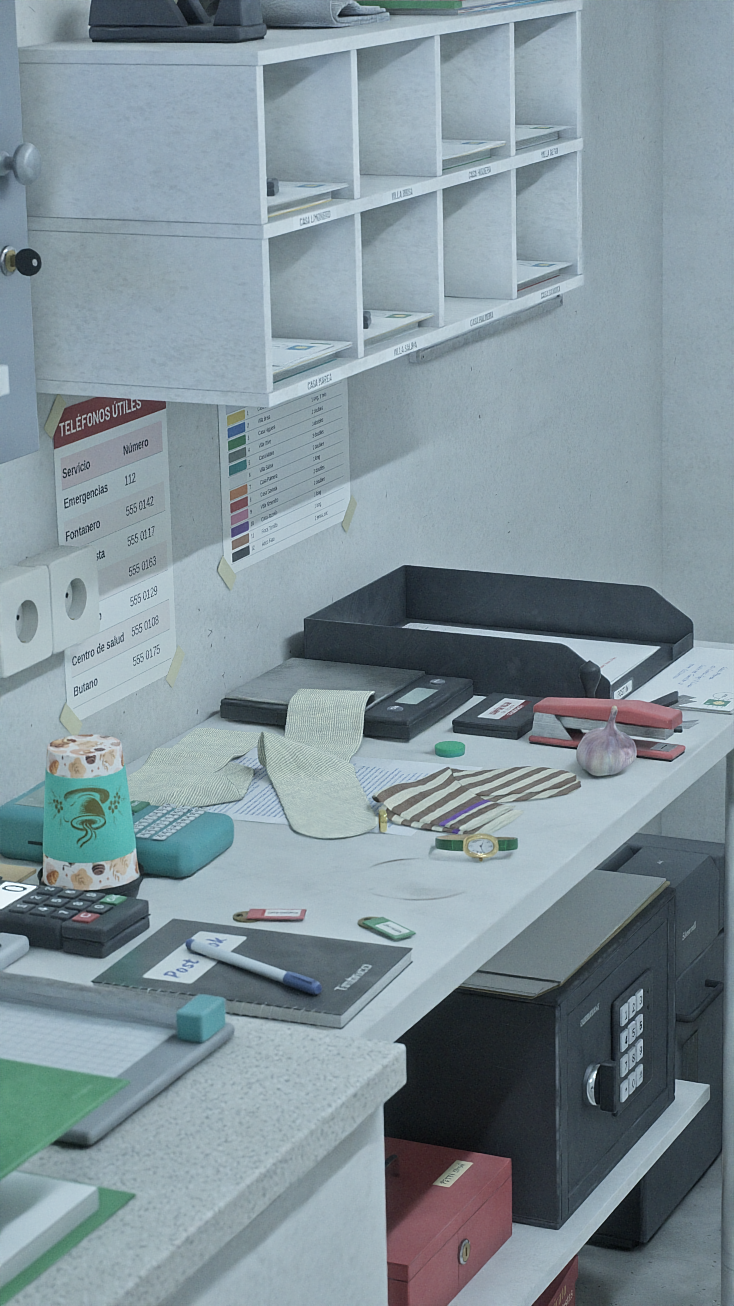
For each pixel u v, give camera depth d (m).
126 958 2.362
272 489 3.127
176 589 2.960
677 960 3.631
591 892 3.230
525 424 3.747
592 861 2.656
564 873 2.595
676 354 4.174
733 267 4.106
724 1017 3.308
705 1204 3.744
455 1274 2.883
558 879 2.583
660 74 4.071
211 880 2.570
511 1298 2.883
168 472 2.920
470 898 2.511
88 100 2.565
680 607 4.267
